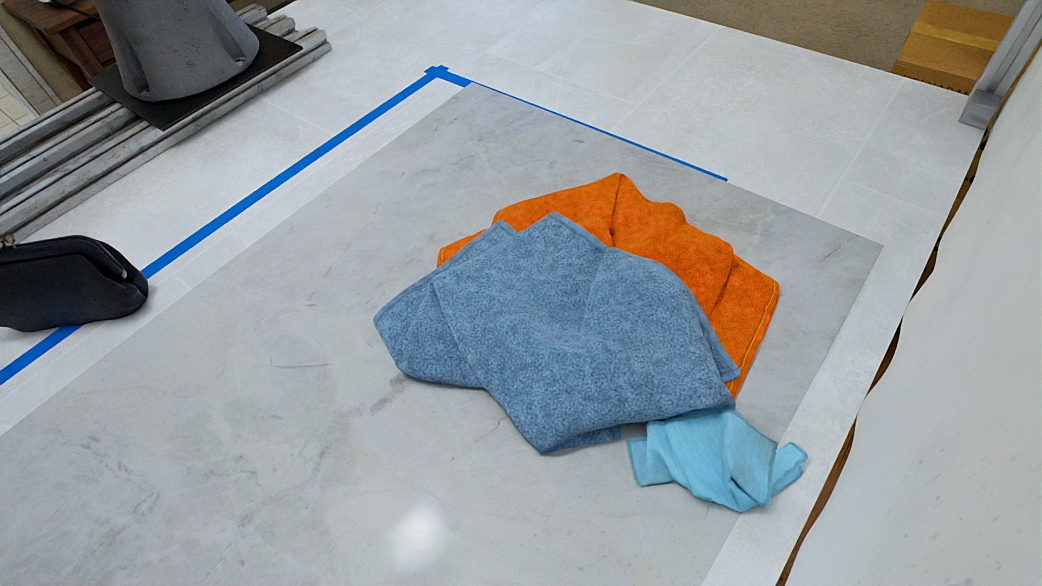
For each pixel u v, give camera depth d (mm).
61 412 617
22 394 637
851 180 747
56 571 510
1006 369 253
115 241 784
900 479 319
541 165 810
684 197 749
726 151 801
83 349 670
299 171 847
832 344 598
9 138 905
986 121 780
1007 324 295
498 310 596
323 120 925
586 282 633
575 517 509
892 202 717
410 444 564
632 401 526
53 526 537
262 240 760
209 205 815
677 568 476
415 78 981
